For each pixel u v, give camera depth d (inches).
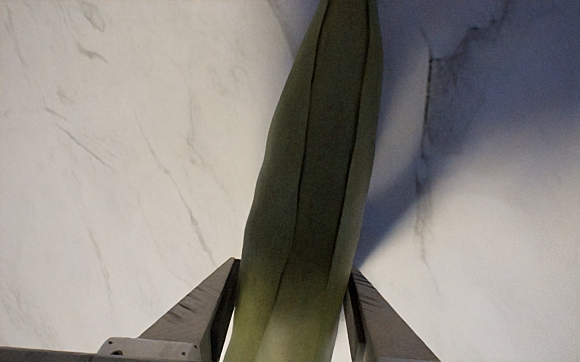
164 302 5.45
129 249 5.50
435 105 4.03
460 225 4.13
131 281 5.57
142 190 5.29
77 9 5.18
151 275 5.45
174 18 4.77
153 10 4.84
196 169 4.99
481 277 4.14
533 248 3.95
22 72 5.61
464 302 4.23
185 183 5.07
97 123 5.35
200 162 4.95
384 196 4.32
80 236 5.74
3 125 5.87
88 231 5.68
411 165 4.19
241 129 4.72
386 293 4.48
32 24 5.44
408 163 4.19
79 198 5.64
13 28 5.55
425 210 4.21
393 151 4.22
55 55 5.39
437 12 3.90
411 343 2.97
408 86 4.08
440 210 4.17
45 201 5.84
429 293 4.33
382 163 4.28
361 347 3.16
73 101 5.42
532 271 3.98
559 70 3.66
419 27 3.97
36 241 6.02
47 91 5.53
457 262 4.19
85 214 5.65
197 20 4.68
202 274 5.19
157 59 4.92
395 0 4.00
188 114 4.91
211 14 4.62
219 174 4.90
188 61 4.80
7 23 5.57
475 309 4.21
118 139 5.28
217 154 4.87
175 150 5.04
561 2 3.58
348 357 4.73
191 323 3.06
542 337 4.05
